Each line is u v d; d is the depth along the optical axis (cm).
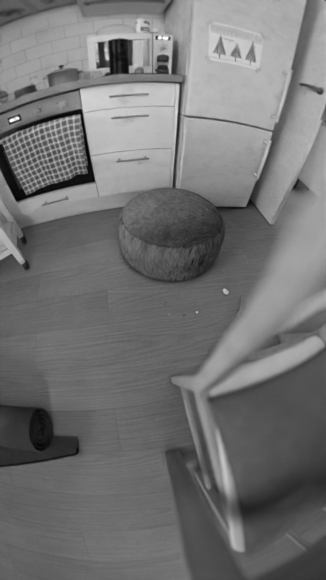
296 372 31.6
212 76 52.9
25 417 49.1
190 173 104.6
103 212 131.0
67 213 127.2
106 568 25.6
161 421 65.9
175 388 73.1
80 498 45.7
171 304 93.1
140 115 72.2
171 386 73.5
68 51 53.2
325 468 19.2
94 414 66.1
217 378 22.4
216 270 104.6
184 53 46.8
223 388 33.2
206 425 31.6
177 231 81.0
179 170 104.5
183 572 25.6
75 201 114.4
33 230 122.7
